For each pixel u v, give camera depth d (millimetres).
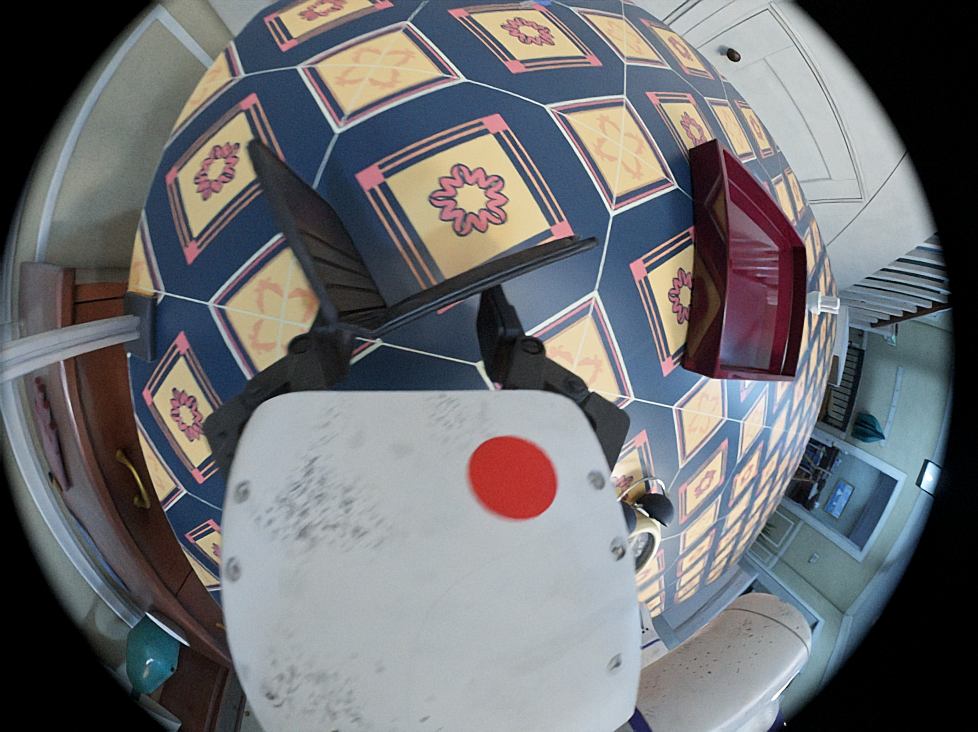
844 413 1134
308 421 57
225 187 127
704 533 356
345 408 62
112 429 127
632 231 189
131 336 111
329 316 72
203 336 149
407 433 59
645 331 211
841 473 1922
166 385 147
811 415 449
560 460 60
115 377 138
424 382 188
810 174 232
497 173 164
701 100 164
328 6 82
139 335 121
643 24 123
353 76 123
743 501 381
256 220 141
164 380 145
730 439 287
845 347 482
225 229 136
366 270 162
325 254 87
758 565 1429
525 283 185
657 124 168
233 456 57
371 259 164
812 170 213
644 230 191
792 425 382
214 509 179
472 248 174
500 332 103
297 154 135
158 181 100
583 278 191
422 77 134
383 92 133
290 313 162
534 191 171
